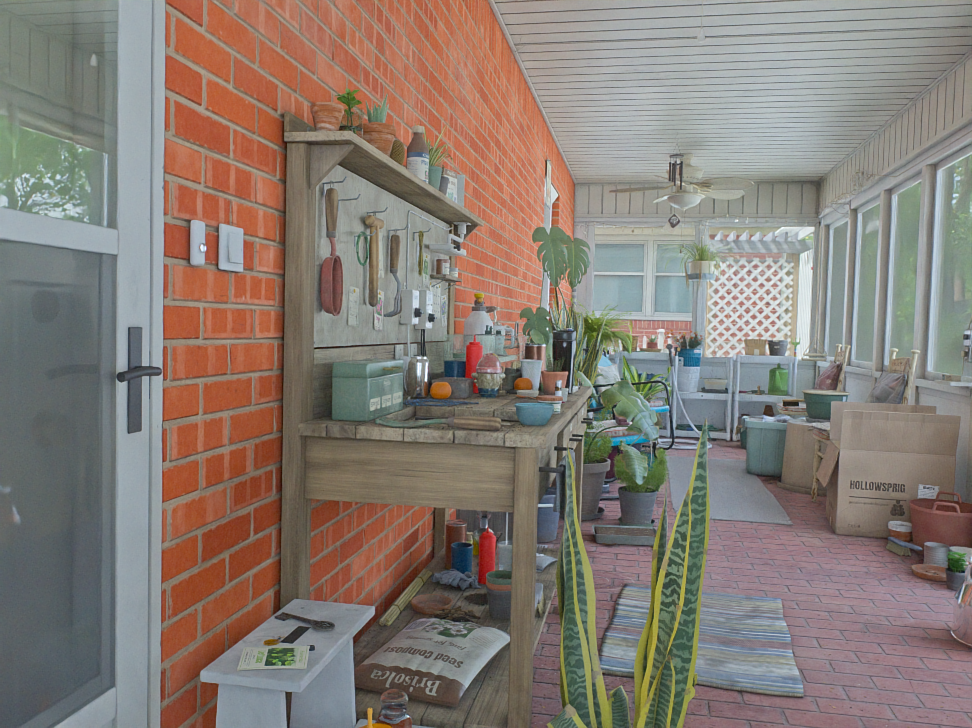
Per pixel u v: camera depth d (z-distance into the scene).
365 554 2.515
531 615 1.806
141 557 1.382
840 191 7.731
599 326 8.338
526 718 1.809
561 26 4.415
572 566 1.512
